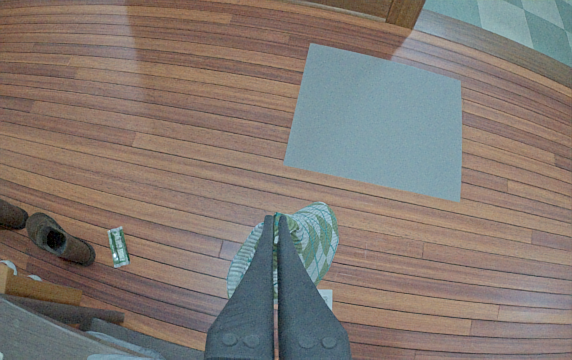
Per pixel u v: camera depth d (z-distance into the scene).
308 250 0.198
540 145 1.313
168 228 1.157
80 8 1.445
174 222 1.164
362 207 1.203
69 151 1.224
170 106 1.293
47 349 0.307
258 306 0.117
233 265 0.188
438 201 1.219
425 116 1.318
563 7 1.640
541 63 1.452
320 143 1.265
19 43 1.384
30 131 1.243
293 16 1.439
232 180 1.214
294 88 1.329
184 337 1.055
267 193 1.205
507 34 1.496
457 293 1.123
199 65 1.347
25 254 1.098
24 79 1.319
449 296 1.120
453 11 1.510
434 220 1.198
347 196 1.212
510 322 1.092
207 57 1.360
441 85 1.366
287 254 0.144
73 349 0.310
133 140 1.248
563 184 1.264
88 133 1.248
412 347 1.067
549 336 1.071
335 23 1.436
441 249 1.168
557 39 1.532
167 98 1.300
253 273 0.132
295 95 1.320
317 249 0.215
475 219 1.204
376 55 1.394
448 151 1.278
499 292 1.125
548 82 1.425
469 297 1.120
